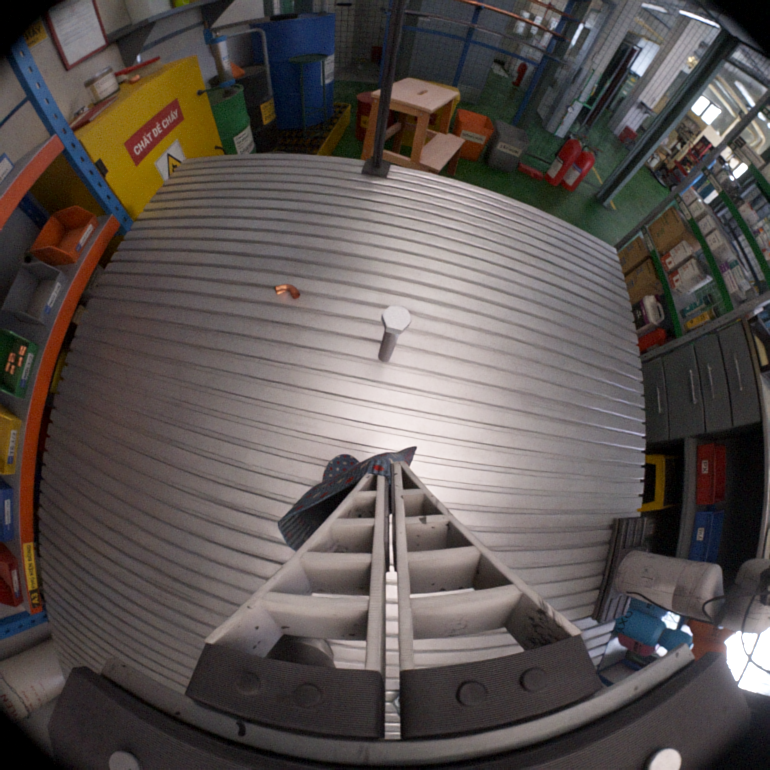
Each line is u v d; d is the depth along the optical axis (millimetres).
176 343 429
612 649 961
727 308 693
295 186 533
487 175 1862
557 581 388
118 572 297
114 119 324
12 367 319
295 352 437
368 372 442
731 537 635
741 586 113
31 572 238
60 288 393
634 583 307
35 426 346
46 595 222
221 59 570
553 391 471
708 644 386
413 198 555
